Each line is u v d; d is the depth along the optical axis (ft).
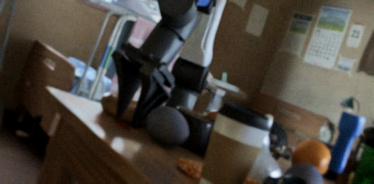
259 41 14.913
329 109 12.753
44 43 11.789
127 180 1.964
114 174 2.282
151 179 1.870
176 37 2.756
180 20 2.614
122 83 2.739
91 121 2.557
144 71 2.572
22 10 11.466
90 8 12.282
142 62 2.598
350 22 13.251
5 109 11.406
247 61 14.761
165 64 2.621
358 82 12.335
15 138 10.250
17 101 11.572
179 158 2.476
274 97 14.507
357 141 11.181
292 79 14.201
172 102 3.901
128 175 1.971
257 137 1.926
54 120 8.913
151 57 2.604
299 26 14.748
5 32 10.314
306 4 14.850
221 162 1.912
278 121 13.705
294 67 14.311
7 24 10.372
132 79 2.804
